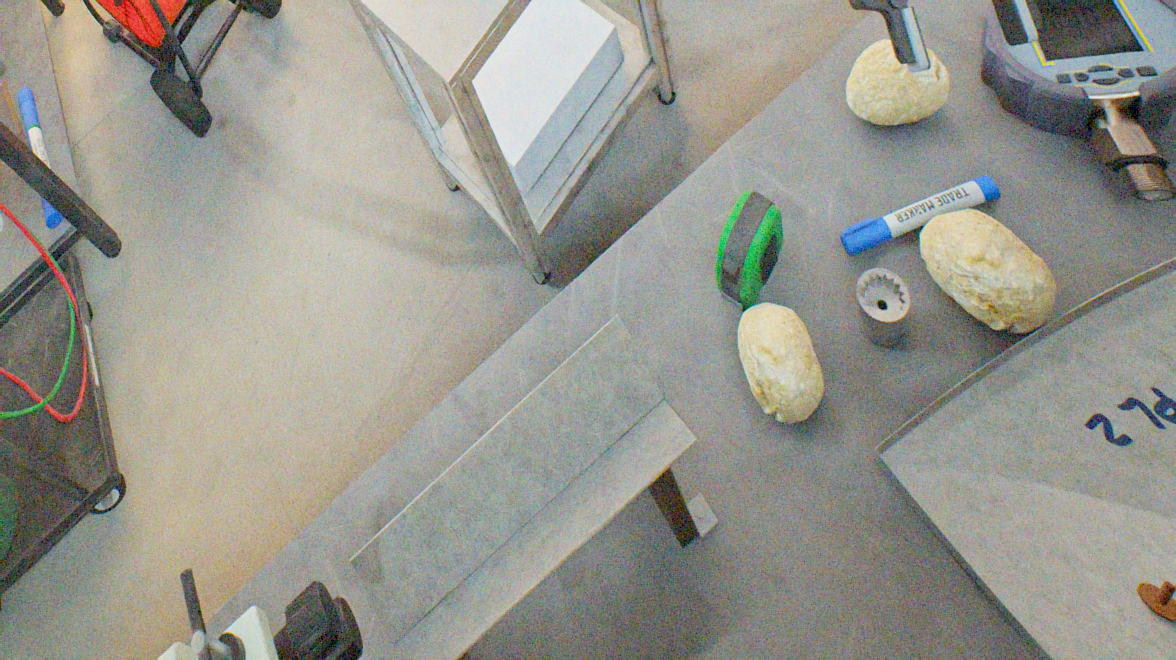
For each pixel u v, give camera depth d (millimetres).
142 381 2283
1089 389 797
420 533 861
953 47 953
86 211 2408
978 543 777
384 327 2041
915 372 840
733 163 999
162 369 2271
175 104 2441
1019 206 868
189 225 2448
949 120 923
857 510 813
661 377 932
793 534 824
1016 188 875
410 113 1937
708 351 923
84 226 2414
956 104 927
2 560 2049
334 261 2181
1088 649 741
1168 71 832
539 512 855
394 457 1020
